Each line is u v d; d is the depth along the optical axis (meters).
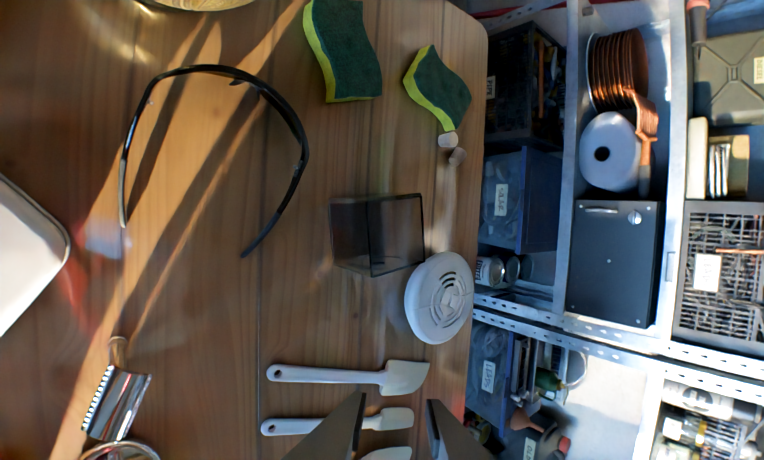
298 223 0.354
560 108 1.276
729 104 0.744
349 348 0.407
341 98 0.353
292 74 0.339
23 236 0.185
